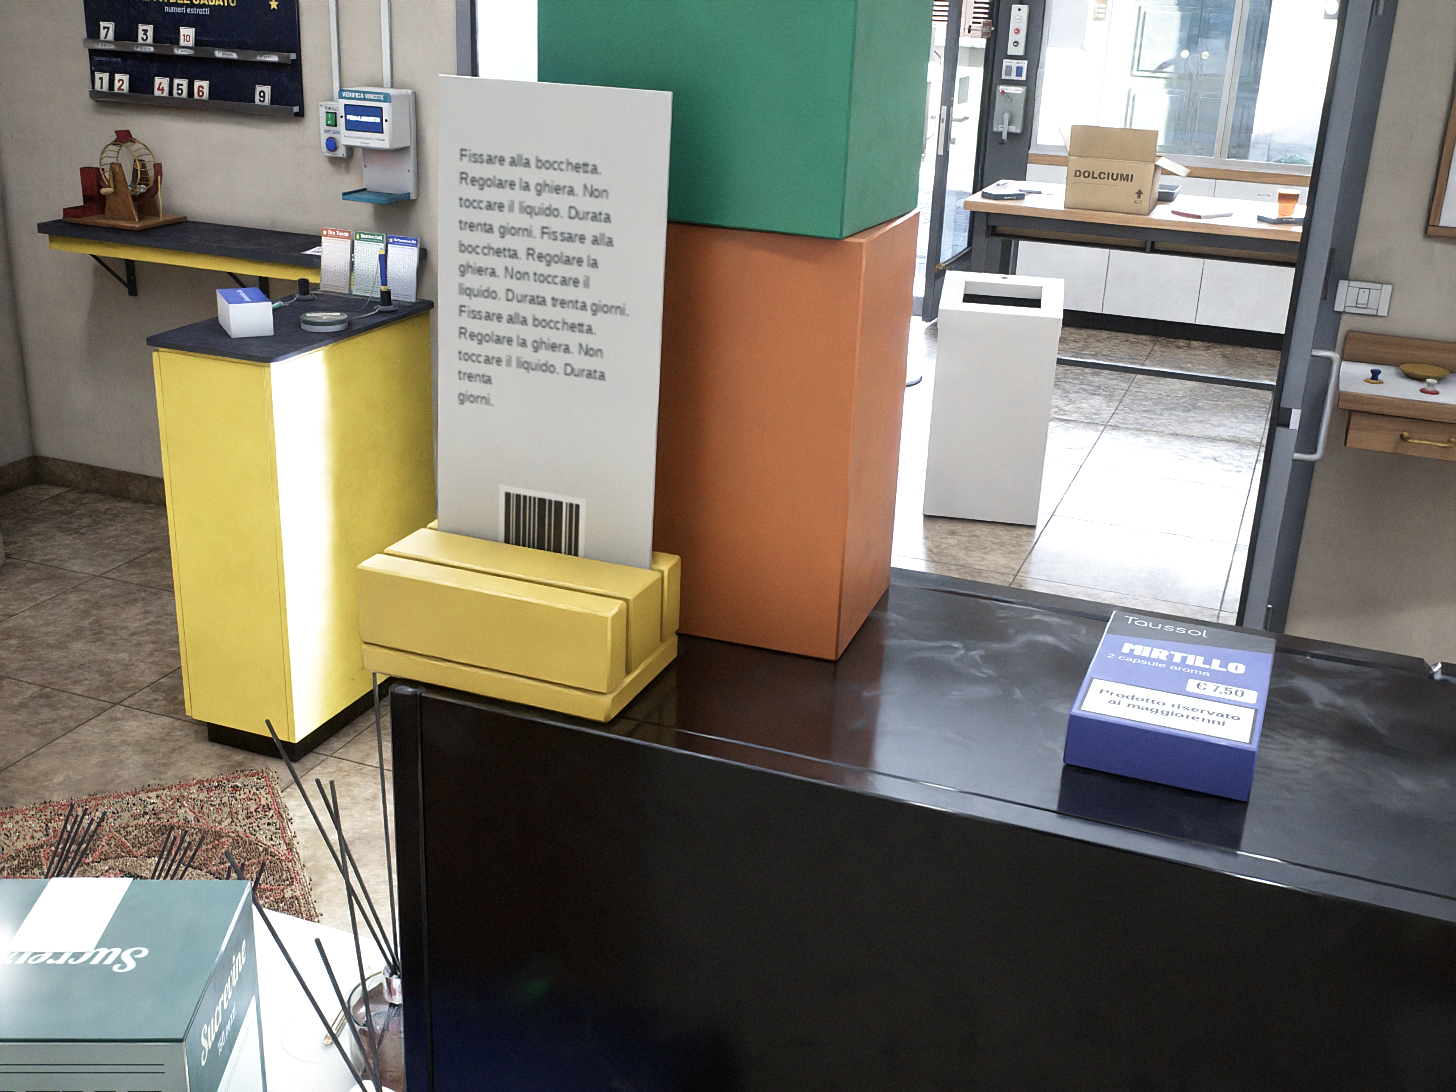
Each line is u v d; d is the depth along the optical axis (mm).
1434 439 3396
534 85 532
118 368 5098
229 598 3528
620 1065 579
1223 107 7712
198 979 868
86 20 4698
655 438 551
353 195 4418
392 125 4307
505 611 538
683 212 554
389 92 4283
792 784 513
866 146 539
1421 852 482
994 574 4924
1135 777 517
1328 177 2731
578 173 534
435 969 598
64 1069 825
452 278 563
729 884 535
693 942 548
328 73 4470
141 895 941
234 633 3556
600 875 554
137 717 3811
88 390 5175
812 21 514
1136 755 514
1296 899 462
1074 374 7366
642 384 547
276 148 4613
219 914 926
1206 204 6586
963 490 5348
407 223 4533
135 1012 840
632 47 543
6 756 3609
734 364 569
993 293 5321
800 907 527
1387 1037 465
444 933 590
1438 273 3588
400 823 580
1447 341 3623
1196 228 6132
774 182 537
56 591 4509
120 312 5021
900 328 611
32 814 3370
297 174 4615
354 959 1702
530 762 549
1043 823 490
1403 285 3623
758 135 534
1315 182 2737
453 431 580
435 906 587
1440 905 455
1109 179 6231
